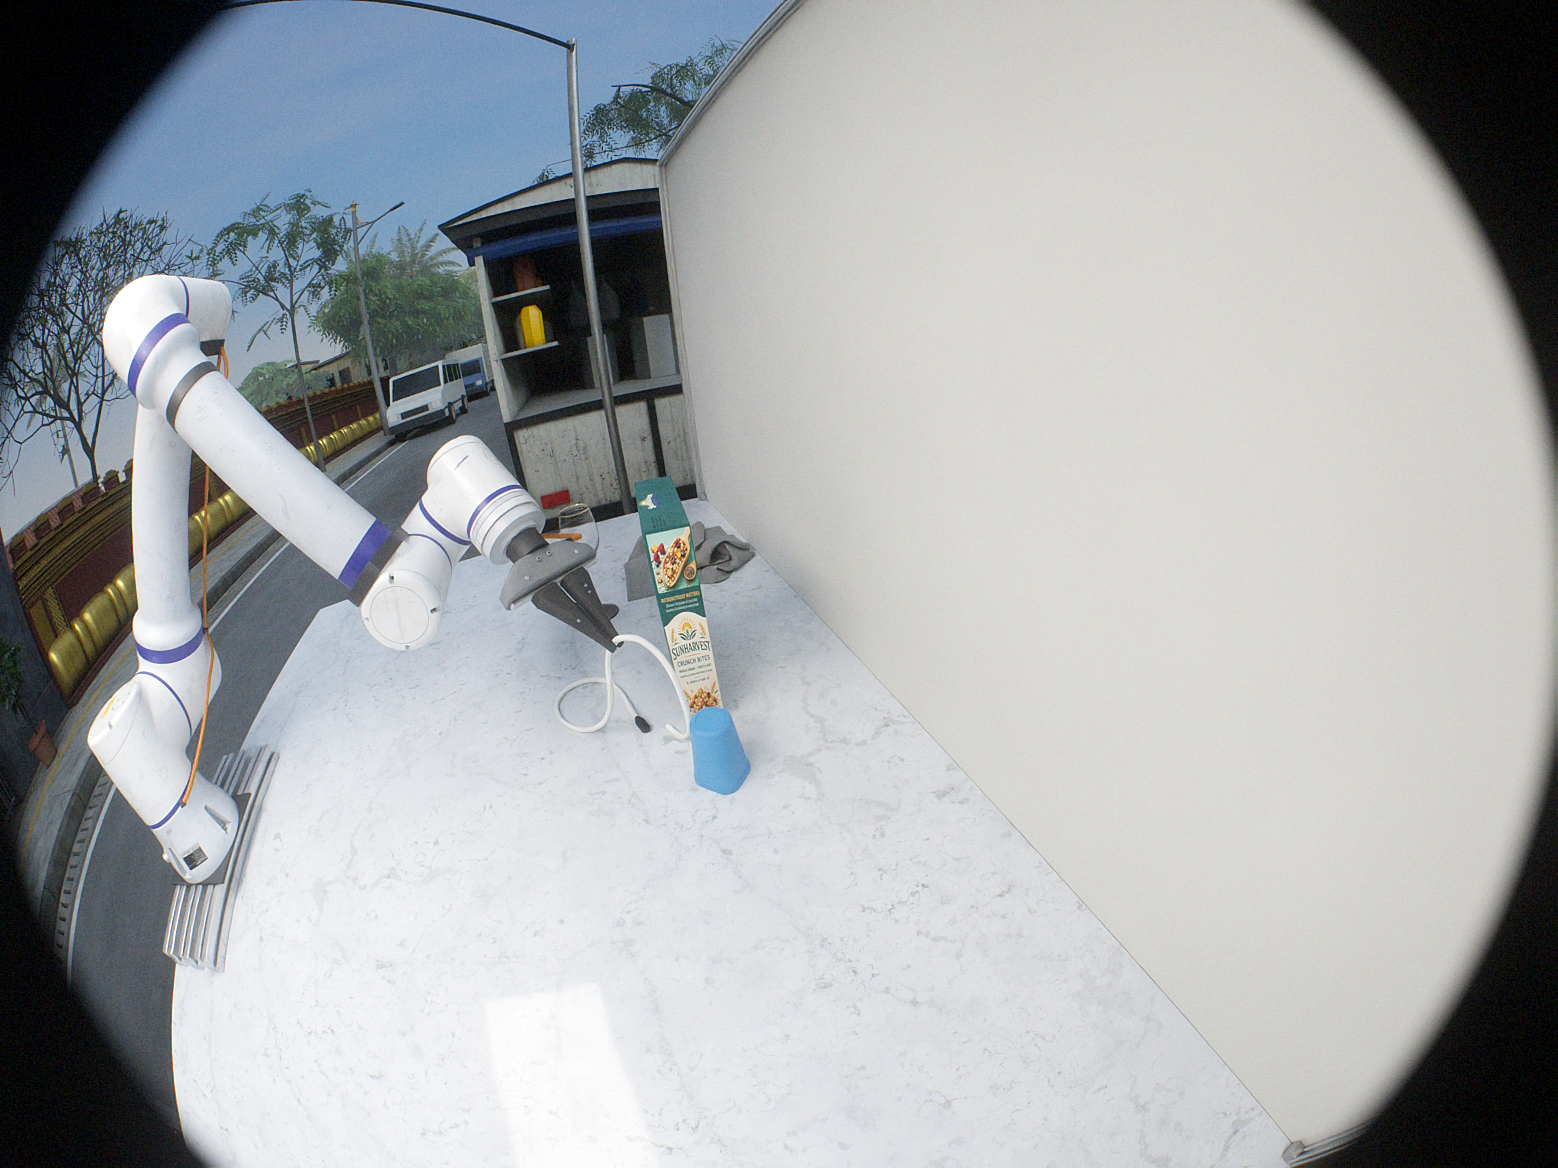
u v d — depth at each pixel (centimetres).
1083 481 32.4
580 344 294.2
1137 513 28.5
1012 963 35.9
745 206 67.8
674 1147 23.2
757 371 85.1
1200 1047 20.1
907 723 66.4
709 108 65.2
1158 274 20.2
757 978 38.6
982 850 48.0
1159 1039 23.3
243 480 31.3
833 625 85.4
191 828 31.8
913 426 50.2
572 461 254.3
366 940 37.0
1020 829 48.7
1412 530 9.3
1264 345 15.6
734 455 111.3
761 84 48.2
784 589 99.8
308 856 45.4
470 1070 26.9
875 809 55.0
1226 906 22.5
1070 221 24.1
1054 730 41.5
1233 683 23.1
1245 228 13.0
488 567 123.0
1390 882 8.3
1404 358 6.9
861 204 43.5
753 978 38.6
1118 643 32.7
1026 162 24.4
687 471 282.7
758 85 48.9
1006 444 38.8
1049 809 43.6
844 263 50.8
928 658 60.1
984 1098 24.7
